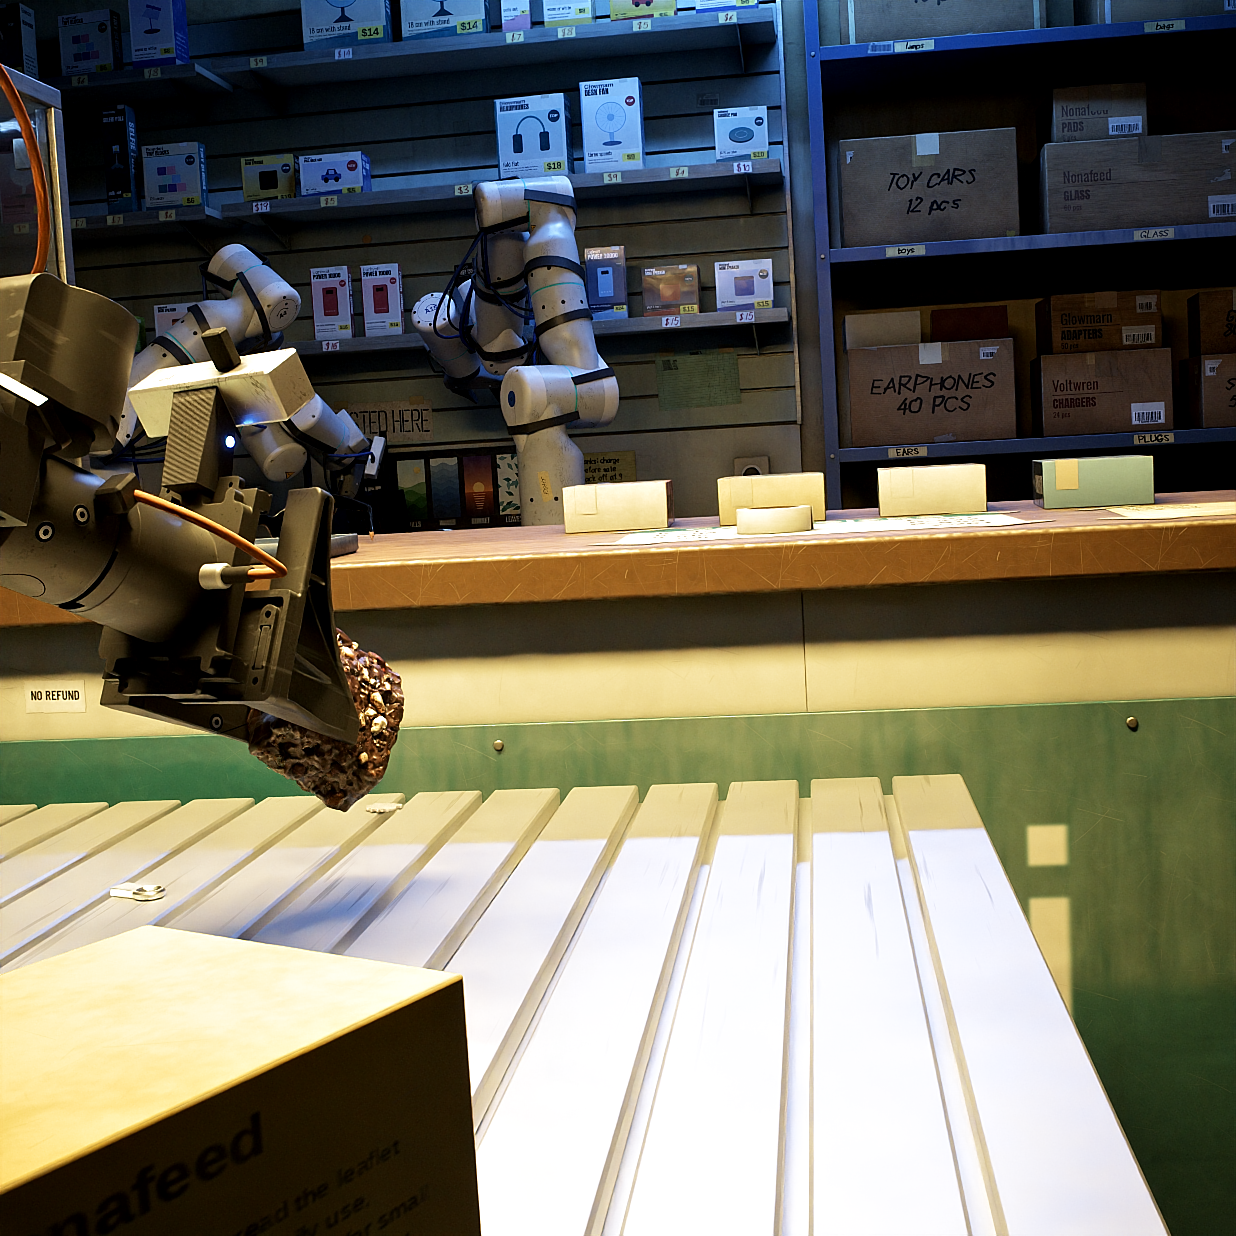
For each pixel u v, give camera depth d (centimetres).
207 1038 28.7
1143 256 373.7
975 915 73.6
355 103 403.9
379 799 108.1
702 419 400.6
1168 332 386.4
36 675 121.2
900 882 80.5
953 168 354.5
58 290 65.7
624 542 121.2
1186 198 348.8
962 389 359.7
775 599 113.6
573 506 142.9
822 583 111.1
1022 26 348.3
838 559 110.8
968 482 138.5
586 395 303.5
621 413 403.0
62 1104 25.9
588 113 374.3
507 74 398.5
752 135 371.1
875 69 360.9
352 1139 29.0
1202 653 110.2
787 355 396.5
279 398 72.6
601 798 104.3
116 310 67.3
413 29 380.7
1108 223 351.4
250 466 417.0
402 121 402.9
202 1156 26.0
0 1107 25.9
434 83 401.0
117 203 391.7
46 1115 25.5
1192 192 348.6
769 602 113.7
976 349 358.4
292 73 391.8
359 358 410.1
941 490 138.9
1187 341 386.0
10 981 32.7
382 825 100.0
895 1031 59.6
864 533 115.2
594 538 131.2
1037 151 375.5
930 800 98.1
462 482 410.1
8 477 60.1
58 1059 28.0
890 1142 50.0
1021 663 111.8
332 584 115.5
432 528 412.2
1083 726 111.1
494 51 382.8
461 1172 31.6
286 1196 27.6
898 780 104.5
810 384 398.4
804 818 100.7
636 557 112.5
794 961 72.5
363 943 74.9
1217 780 110.3
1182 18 339.9
